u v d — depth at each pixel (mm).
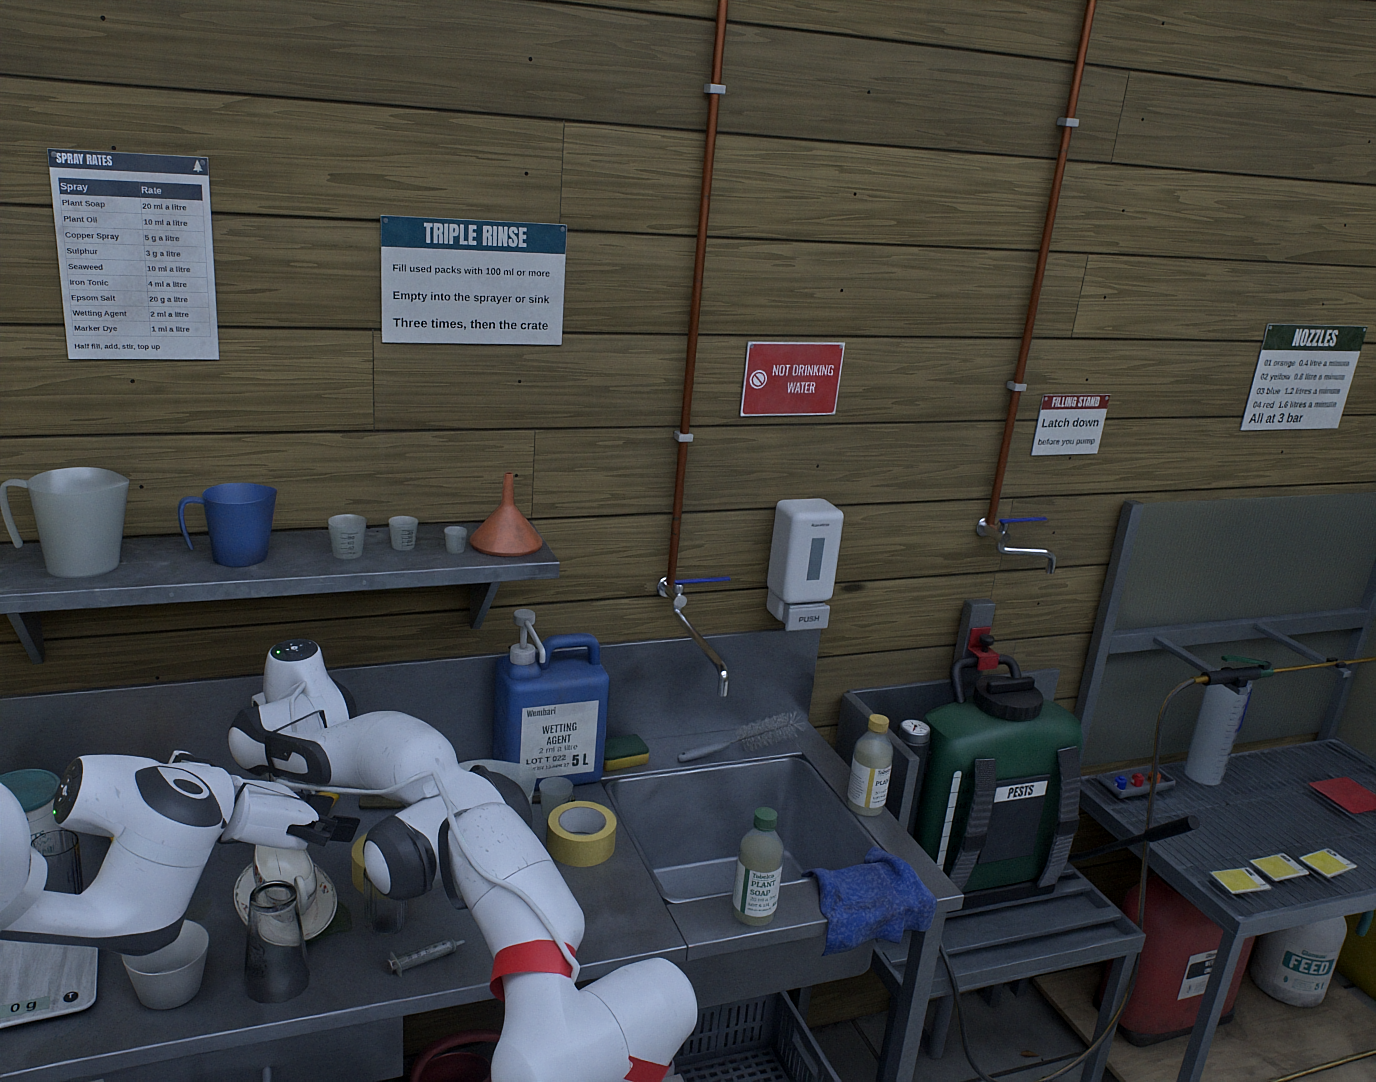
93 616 1869
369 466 1934
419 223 1816
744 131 1948
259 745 1631
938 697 2520
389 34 1710
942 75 2034
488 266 1877
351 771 1530
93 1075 1499
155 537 1858
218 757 2012
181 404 1798
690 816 2261
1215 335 2463
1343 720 3102
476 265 1869
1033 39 2068
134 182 1661
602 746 2122
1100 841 2935
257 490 1810
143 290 1716
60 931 1103
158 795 1182
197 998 1582
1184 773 2859
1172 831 2260
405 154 1777
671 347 2043
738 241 2015
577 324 1969
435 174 1803
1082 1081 2608
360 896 1806
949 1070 2725
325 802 1499
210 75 1650
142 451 1802
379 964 1672
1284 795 2763
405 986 1636
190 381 1790
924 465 2325
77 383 1736
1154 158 2248
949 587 2464
